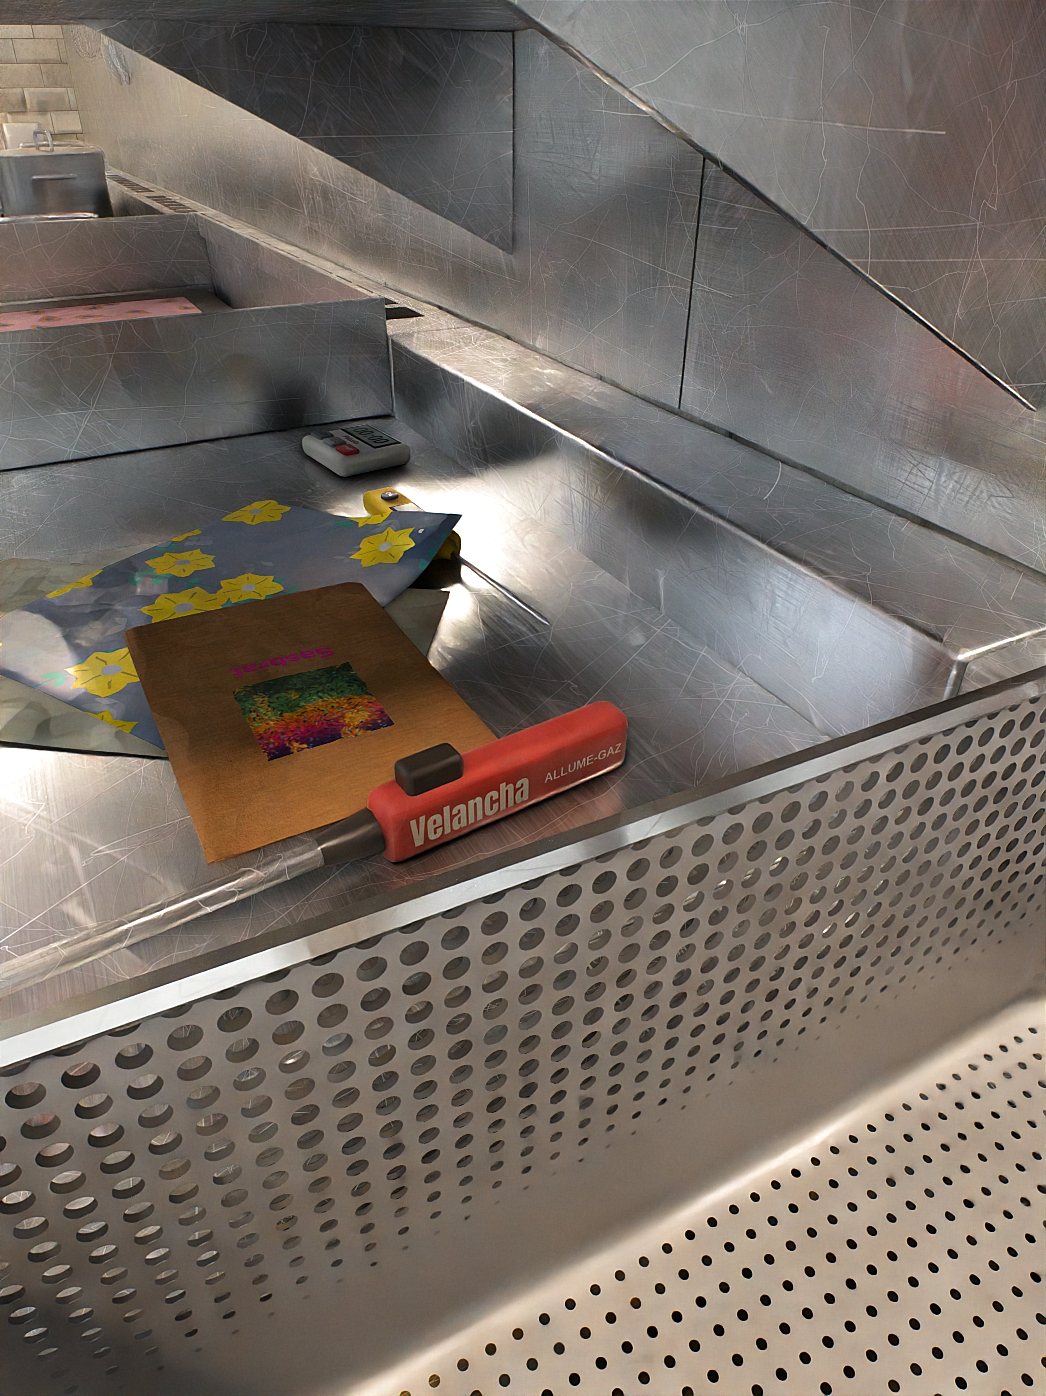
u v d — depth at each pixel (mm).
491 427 637
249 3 457
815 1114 233
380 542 560
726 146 246
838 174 267
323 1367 177
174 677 433
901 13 250
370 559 547
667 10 220
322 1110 138
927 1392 181
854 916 193
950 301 315
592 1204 197
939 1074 245
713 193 504
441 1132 156
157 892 324
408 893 126
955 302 316
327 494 647
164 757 390
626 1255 204
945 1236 208
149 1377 151
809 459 492
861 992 210
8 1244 120
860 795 167
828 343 459
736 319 514
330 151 622
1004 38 270
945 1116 253
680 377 573
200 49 557
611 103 562
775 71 241
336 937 120
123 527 596
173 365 704
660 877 150
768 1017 197
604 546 541
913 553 406
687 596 478
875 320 430
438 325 801
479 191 683
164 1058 117
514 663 457
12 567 534
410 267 908
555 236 658
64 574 529
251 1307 155
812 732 410
